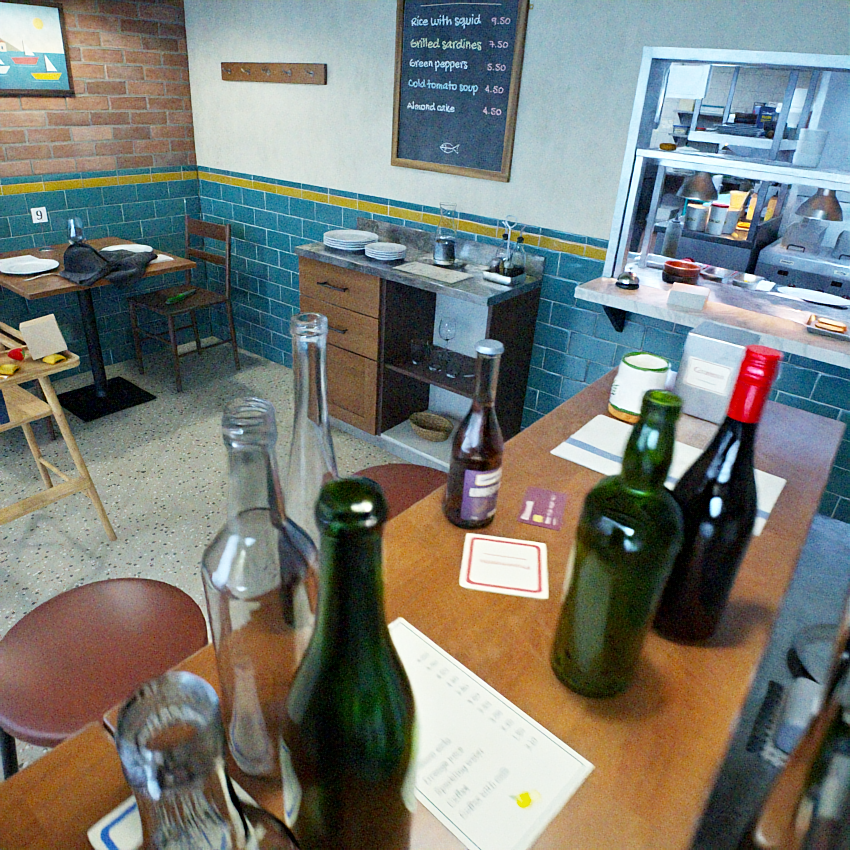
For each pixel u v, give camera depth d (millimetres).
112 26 3098
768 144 3368
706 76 2701
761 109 4069
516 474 873
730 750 705
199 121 3583
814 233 3561
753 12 1824
